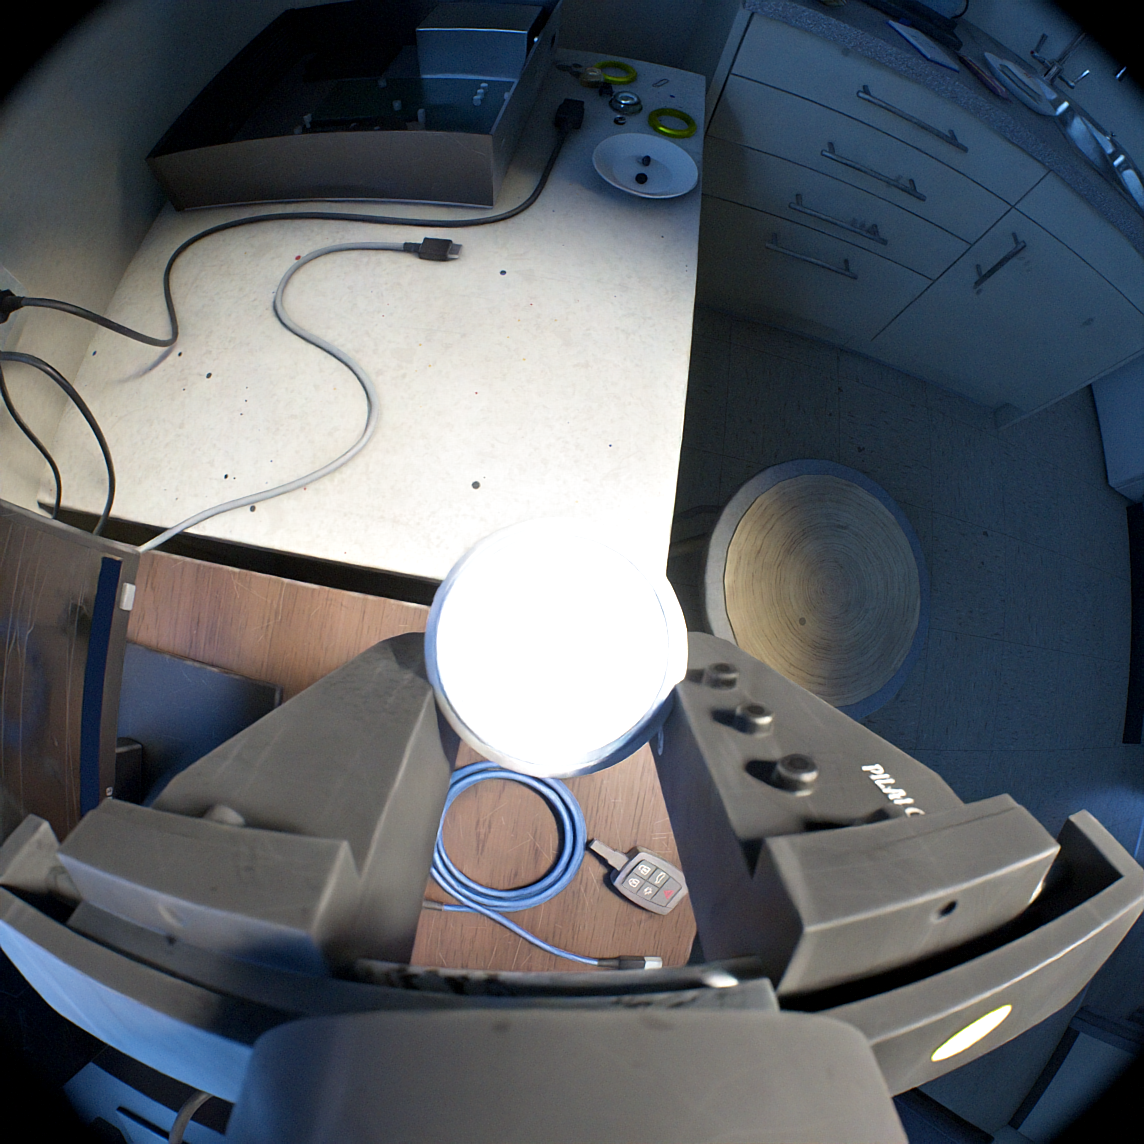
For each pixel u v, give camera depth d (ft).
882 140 2.075
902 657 2.176
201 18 1.023
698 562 4.021
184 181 1.299
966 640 4.182
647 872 1.272
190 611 1.298
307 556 1.378
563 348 1.510
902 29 1.398
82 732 0.769
